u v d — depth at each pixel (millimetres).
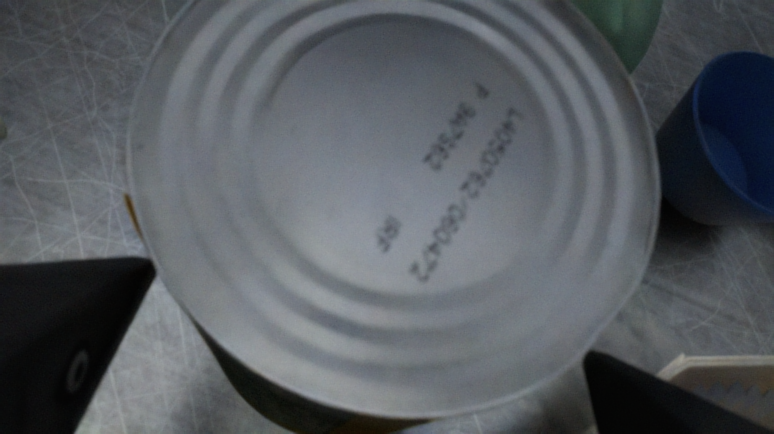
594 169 99
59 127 194
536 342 88
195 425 172
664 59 239
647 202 99
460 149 96
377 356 85
